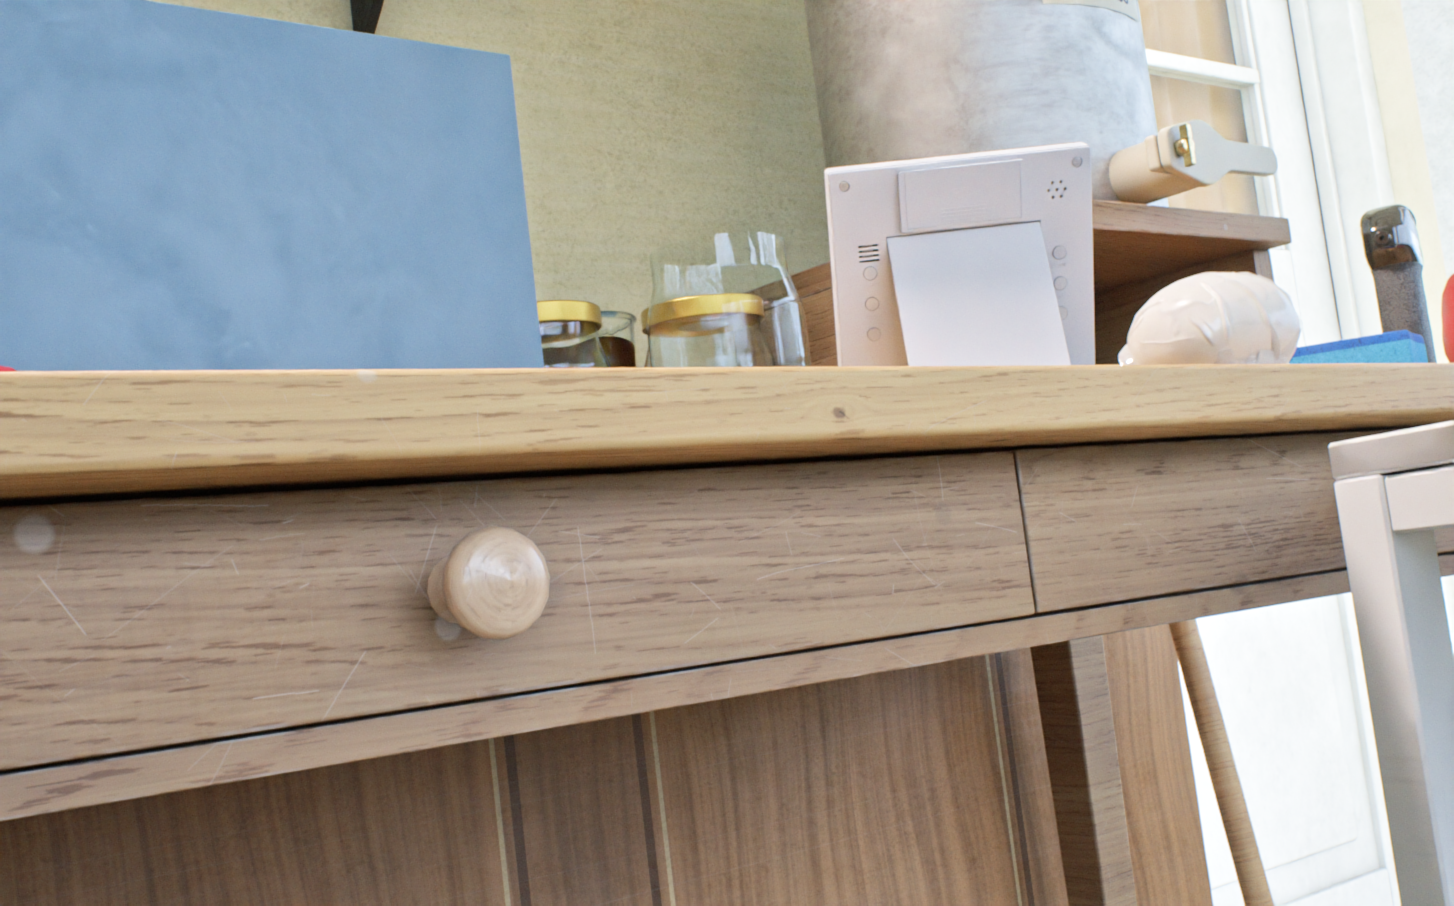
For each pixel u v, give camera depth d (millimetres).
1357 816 2364
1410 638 653
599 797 1148
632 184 1251
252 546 465
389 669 485
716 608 564
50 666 426
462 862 1076
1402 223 1074
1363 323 2487
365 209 713
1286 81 2527
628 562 545
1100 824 1336
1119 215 1056
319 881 1014
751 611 574
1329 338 2490
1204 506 747
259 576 465
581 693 529
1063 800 1357
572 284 1202
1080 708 1342
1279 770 2253
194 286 657
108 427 399
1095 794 1338
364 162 716
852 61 1148
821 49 1187
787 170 1354
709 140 1306
